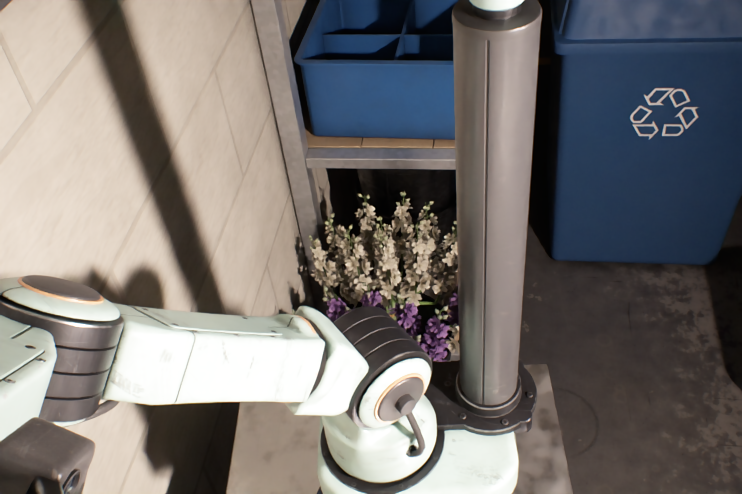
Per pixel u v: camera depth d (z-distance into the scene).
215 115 1.101
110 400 0.431
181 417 1.007
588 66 1.672
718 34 1.583
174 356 0.429
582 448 1.718
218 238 1.126
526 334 1.963
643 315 1.974
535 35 0.447
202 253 1.065
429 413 0.647
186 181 1.004
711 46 1.583
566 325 1.972
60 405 0.368
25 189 0.660
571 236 2.048
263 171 1.335
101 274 0.792
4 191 0.632
